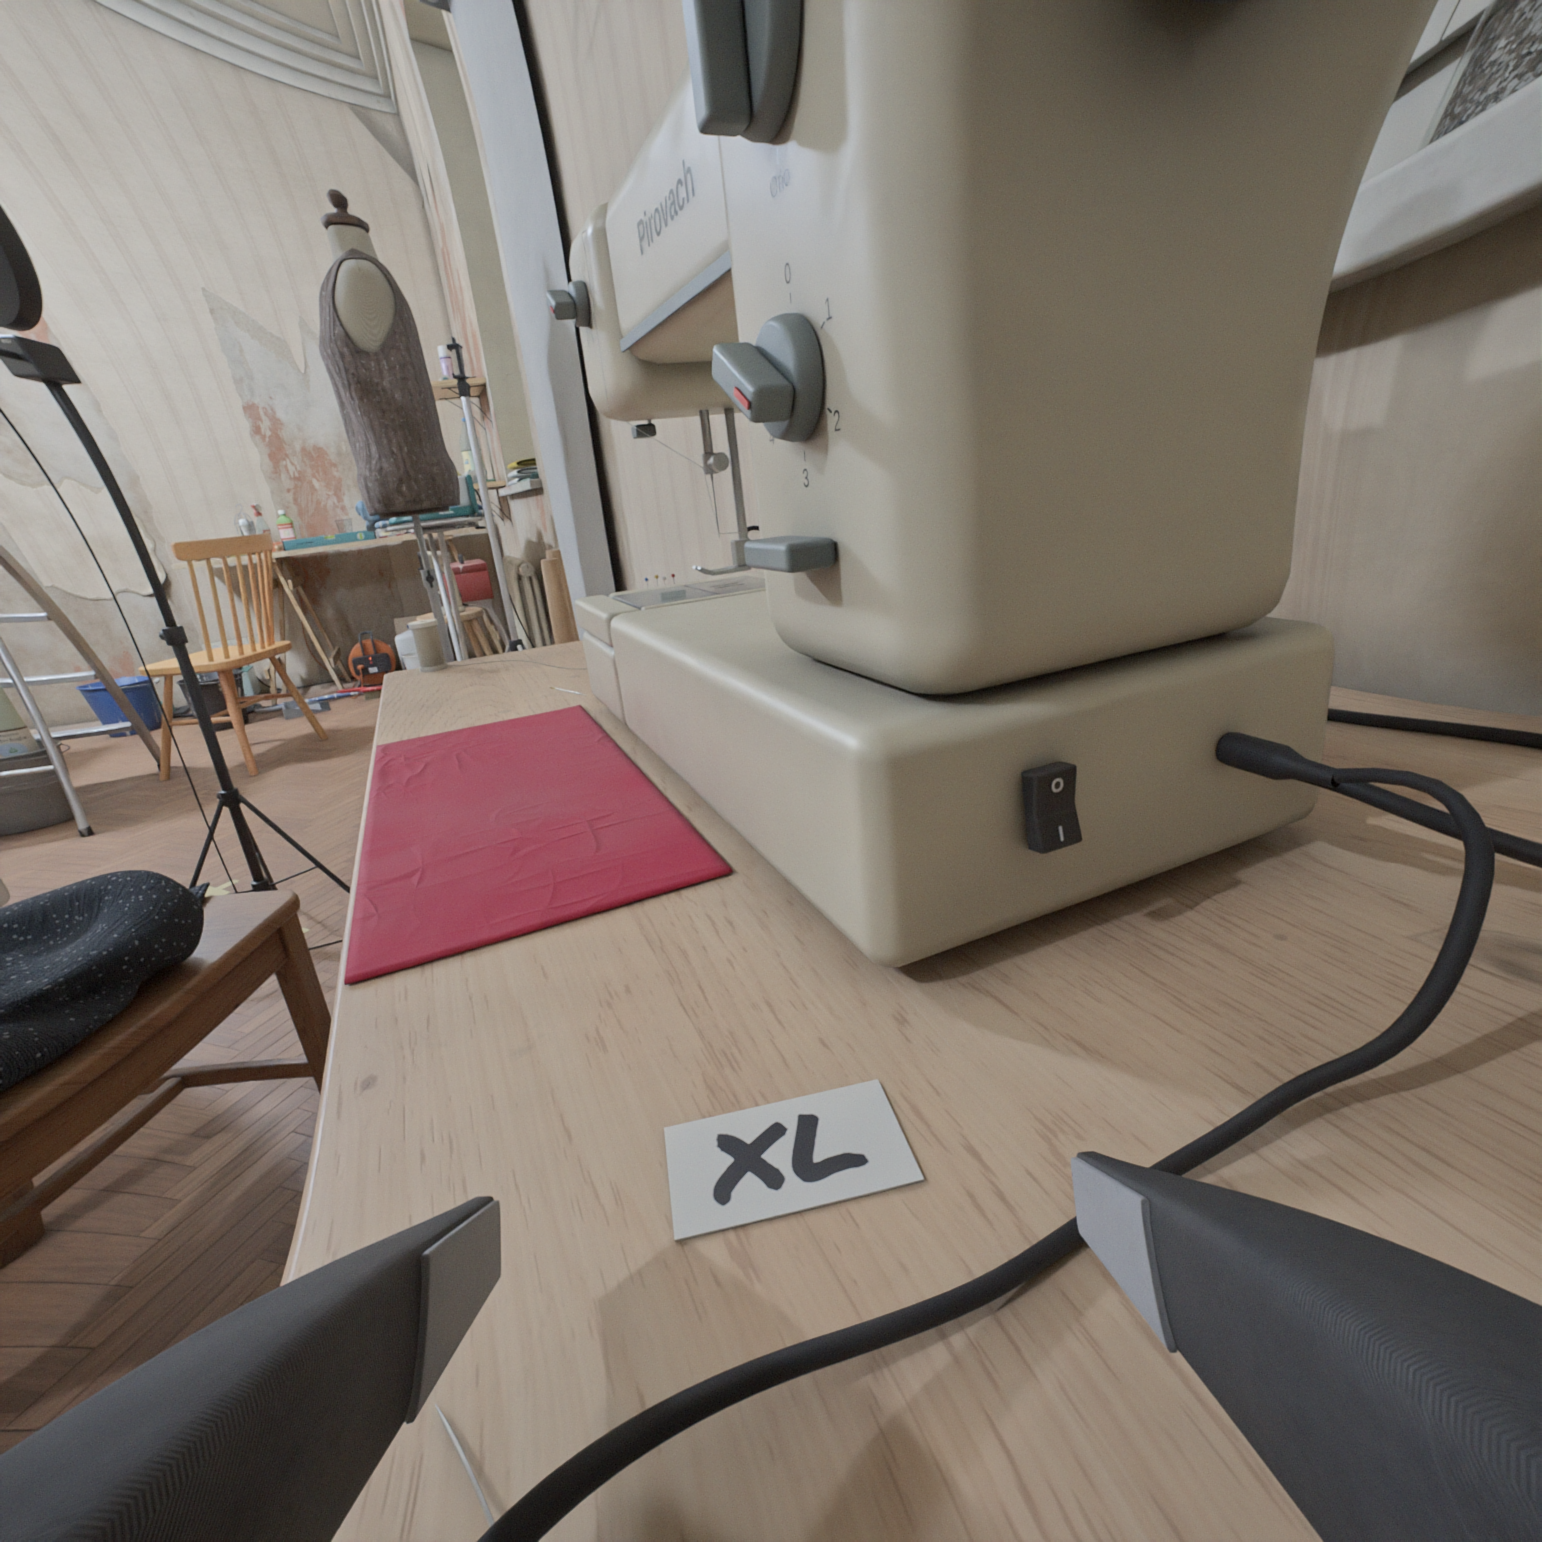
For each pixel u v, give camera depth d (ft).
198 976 2.736
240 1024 5.061
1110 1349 0.420
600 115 4.558
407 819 1.259
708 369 1.480
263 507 14.929
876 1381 0.415
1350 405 1.352
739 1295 0.467
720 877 0.971
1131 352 0.638
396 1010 0.779
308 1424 0.284
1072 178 0.579
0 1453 3.150
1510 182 1.091
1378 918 0.751
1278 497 0.744
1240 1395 0.306
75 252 13.468
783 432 0.714
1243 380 0.691
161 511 14.371
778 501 0.816
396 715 1.963
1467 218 1.117
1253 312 0.676
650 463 5.156
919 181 0.548
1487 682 1.270
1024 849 0.728
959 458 0.606
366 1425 0.315
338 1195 0.568
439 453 6.779
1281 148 0.643
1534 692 1.233
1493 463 1.223
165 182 13.614
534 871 1.032
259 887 5.813
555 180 5.792
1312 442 1.414
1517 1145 0.531
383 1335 0.322
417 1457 0.418
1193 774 0.792
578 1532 0.382
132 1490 0.239
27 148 13.247
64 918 2.719
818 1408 0.407
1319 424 1.398
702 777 1.095
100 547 14.204
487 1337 0.460
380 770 1.519
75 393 13.718
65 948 2.649
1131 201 0.603
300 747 11.473
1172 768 0.778
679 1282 0.478
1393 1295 0.261
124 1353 3.266
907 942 0.701
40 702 14.470
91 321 13.621
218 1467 0.253
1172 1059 0.609
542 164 5.681
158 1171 4.005
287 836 5.740
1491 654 1.259
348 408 6.512
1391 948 0.707
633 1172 0.562
